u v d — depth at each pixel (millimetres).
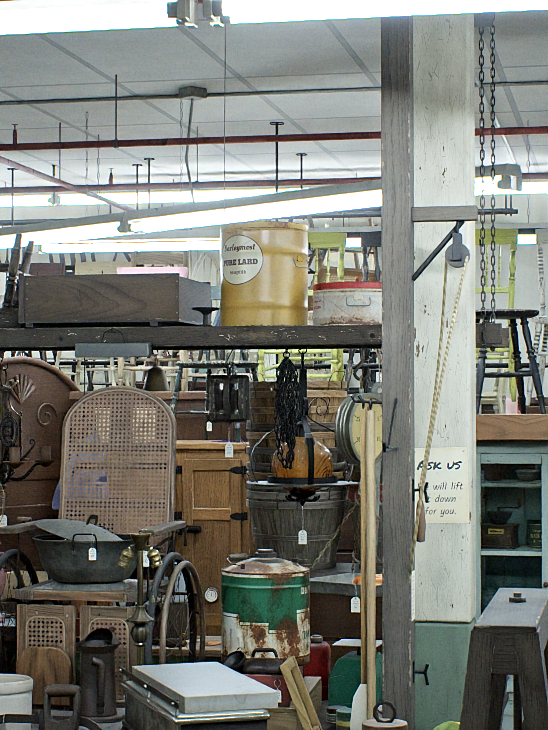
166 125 9478
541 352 8700
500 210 11456
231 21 3914
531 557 7792
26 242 9304
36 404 10129
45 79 8123
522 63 7748
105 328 6064
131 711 4942
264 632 5625
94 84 8254
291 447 5944
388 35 4705
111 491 6087
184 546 9127
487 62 7726
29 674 5644
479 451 7542
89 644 5545
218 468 9099
